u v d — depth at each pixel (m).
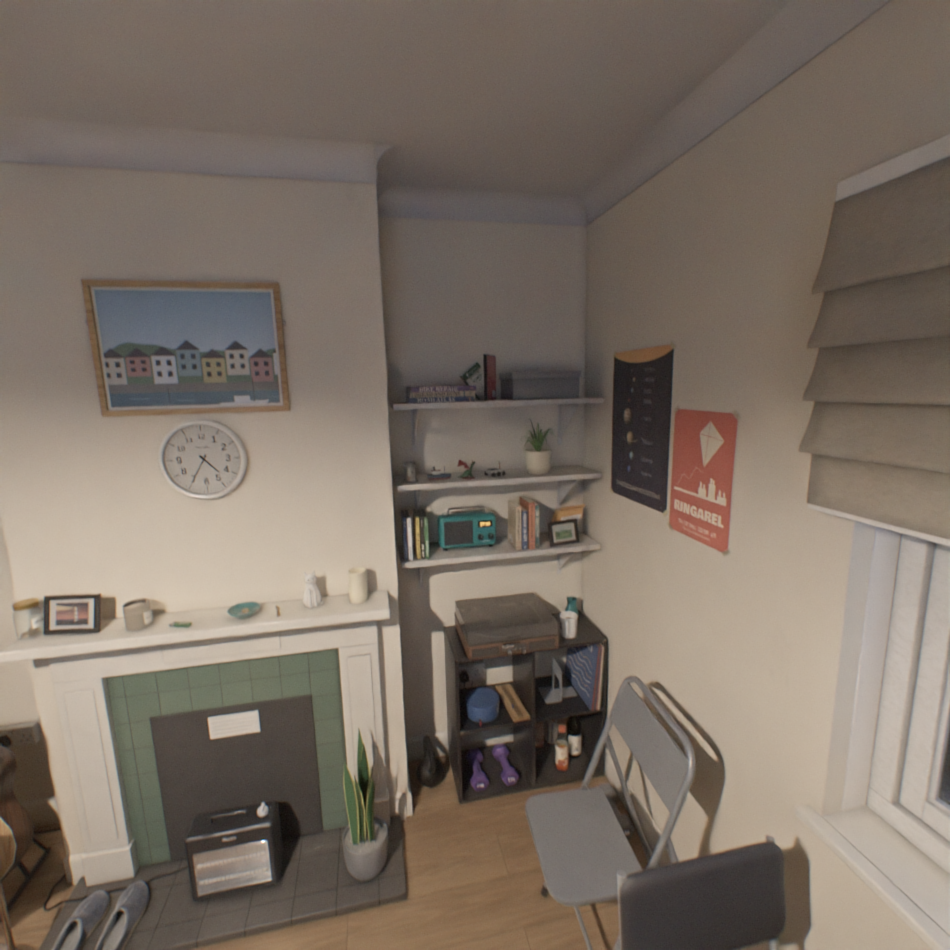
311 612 1.797
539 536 2.401
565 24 1.120
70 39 1.130
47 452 1.666
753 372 1.343
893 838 1.148
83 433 1.679
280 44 1.162
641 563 1.968
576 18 1.102
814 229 1.139
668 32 1.153
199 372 1.715
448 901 1.816
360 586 1.855
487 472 2.180
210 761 1.930
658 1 1.059
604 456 2.224
